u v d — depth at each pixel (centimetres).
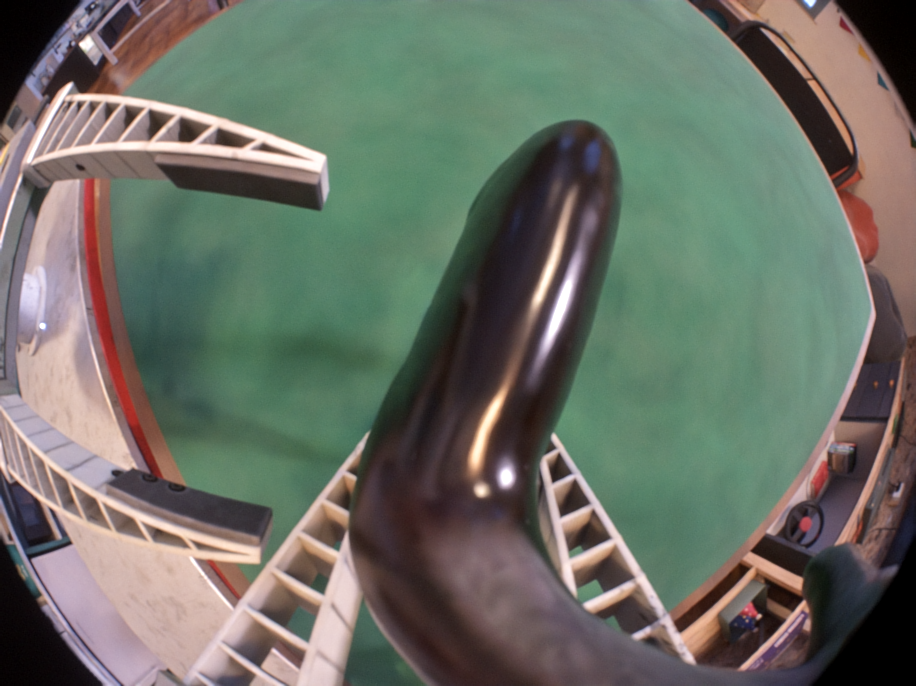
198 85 19.9
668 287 19.9
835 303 21.2
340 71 20.4
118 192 18.6
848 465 69.7
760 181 21.6
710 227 20.6
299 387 18.2
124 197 18.6
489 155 20.1
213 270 18.5
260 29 20.8
